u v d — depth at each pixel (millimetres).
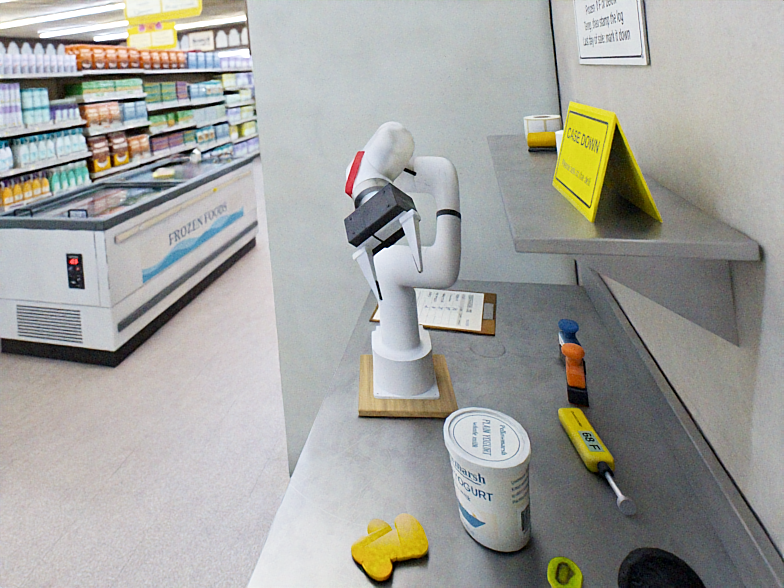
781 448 547
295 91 1923
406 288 1033
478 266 1705
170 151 7369
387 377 999
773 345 537
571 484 776
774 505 576
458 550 689
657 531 695
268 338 3018
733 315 600
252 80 10558
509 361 1096
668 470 789
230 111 9463
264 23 1963
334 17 1867
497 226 1682
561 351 1075
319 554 700
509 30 1662
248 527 1757
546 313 1284
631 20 848
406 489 791
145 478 2020
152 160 7217
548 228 630
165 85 7587
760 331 559
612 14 951
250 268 4185
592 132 694
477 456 694
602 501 744
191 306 3557
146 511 1865
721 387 670
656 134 801
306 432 1926
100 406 2509
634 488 762
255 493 1895
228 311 3427
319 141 1893
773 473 570
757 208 536
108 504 1914
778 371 534
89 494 1970
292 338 1941
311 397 1917
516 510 678
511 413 937
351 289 1858
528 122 1296
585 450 807
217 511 1834
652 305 908
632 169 640
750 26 514
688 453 751
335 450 885
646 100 831
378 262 1035
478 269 1705
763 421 577
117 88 6535
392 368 992
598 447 809
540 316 1272
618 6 910
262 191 7072
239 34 18082
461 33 1714
